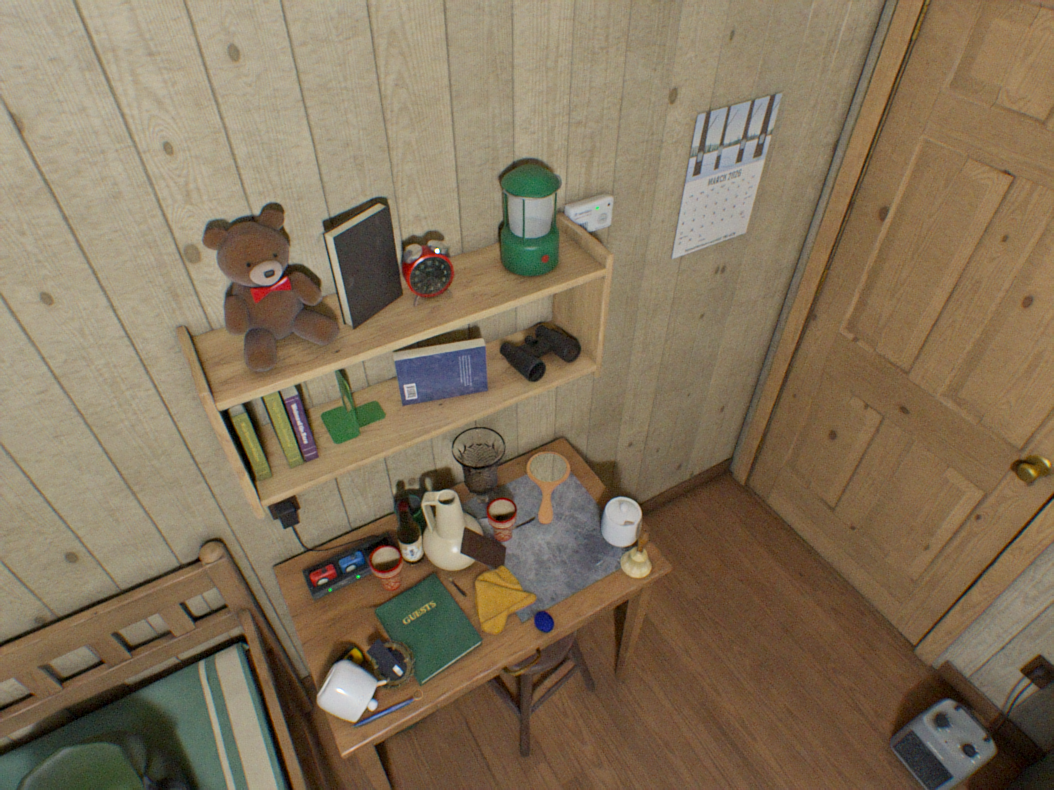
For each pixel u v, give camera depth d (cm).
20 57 90.5
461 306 135.2
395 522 188.0
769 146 180.5
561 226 155.6
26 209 101.6
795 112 177.5
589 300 156.7
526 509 191.0
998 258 168.0
